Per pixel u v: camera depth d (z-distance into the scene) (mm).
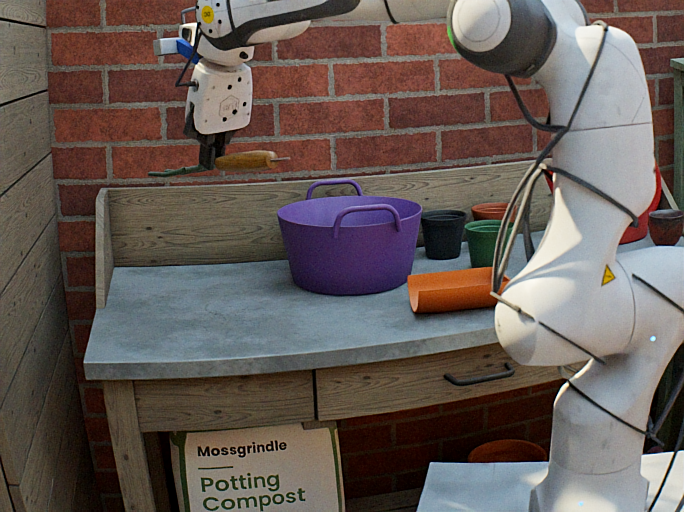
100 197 1322
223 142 1208
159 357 955
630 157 720
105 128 1445
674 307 697
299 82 1537
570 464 696
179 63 1486
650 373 690
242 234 1459
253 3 973
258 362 972
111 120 1448
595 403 695
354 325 1091
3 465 751
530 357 685
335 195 1505
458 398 1052
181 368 947
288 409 1000
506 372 1033
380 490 1512
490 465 945
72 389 1300
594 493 672
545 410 1614
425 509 839
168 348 990
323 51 1551
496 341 1050
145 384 957
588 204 719
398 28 1589
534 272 722
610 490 670
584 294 686
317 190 1498
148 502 935
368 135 1561
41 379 1031
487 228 1392
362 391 1020
